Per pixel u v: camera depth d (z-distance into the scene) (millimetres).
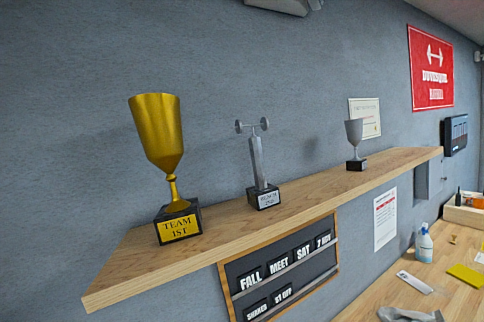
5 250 306
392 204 962
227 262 507
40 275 332
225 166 505
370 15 780
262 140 554
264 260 570
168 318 455
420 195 1072
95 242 374
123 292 223
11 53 295
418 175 1065
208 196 488
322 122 667
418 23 1018
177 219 310
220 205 478
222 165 501
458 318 672
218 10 466
